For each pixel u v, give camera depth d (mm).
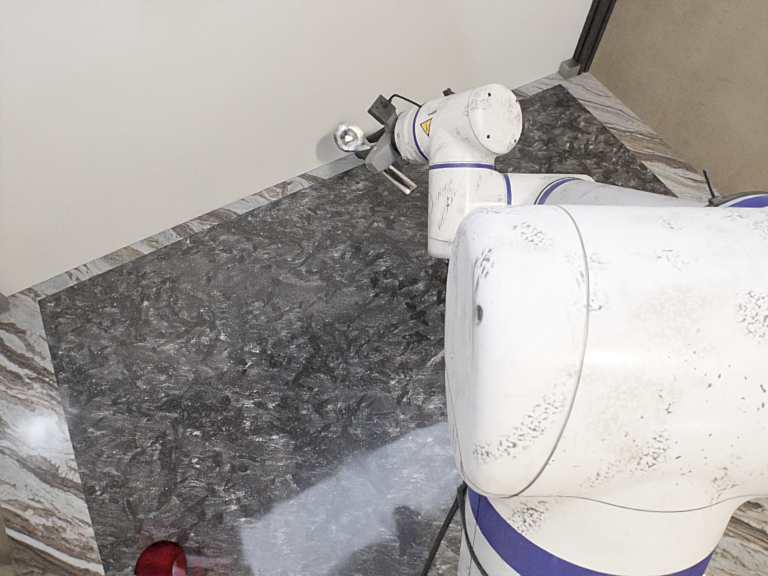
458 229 244
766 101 1636
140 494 869
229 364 985
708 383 175
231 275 1082
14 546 828
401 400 950
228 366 983
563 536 220
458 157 739
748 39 1603
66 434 920
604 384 175
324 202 1176
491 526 256
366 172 1220
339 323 1027
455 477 884
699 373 175
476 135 703
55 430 923
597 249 191
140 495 869
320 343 1006
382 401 950
